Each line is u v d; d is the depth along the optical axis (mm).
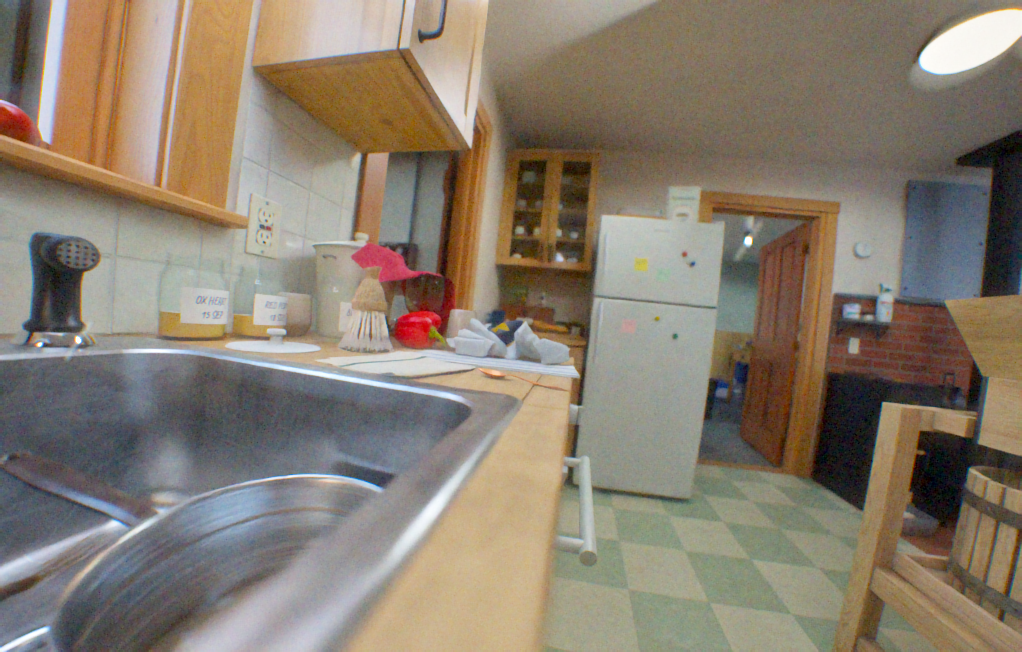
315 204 726
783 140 2078
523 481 145
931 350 2148
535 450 183
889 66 1385
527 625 71
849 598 830
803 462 2328
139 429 314
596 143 2467
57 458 257
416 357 476
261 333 513
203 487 331
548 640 937
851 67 1430
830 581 1237
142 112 432
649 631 988
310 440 310
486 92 1780
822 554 1414
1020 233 1686
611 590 1160
